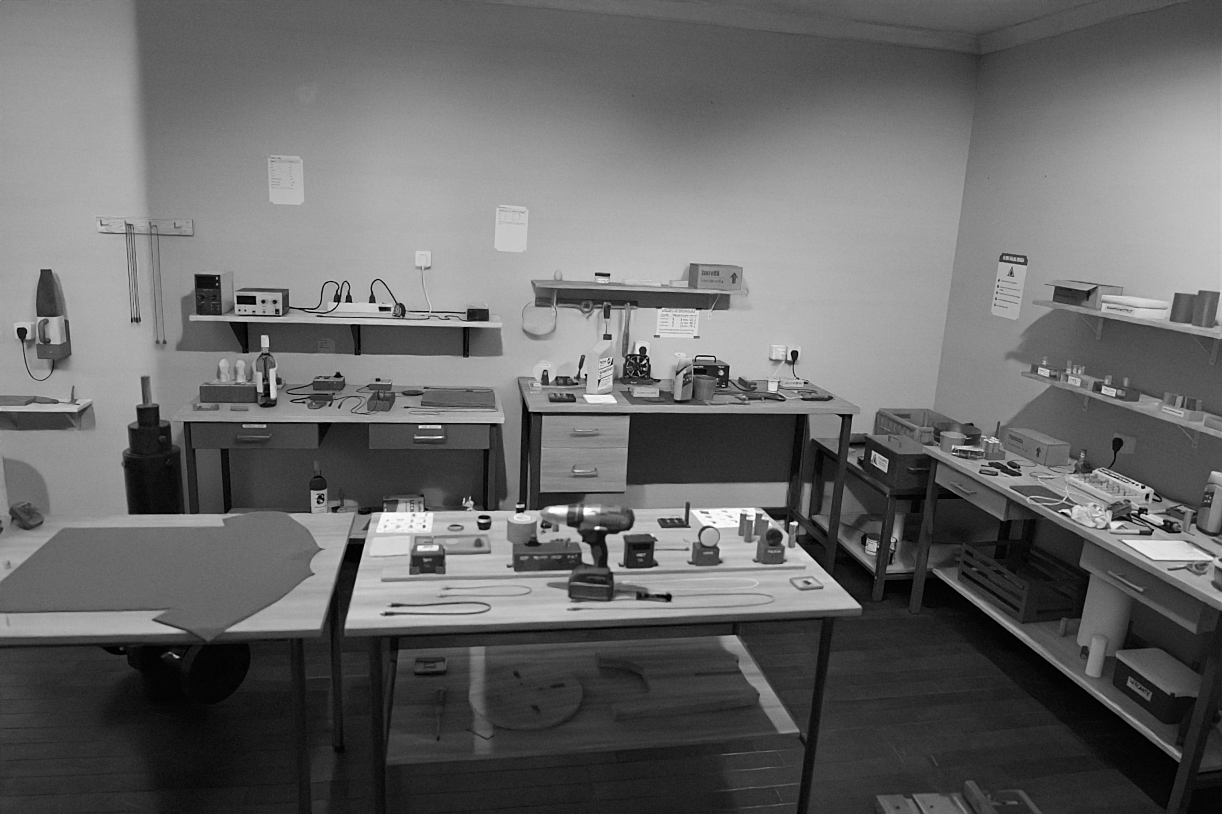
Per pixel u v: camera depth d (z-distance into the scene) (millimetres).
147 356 3723
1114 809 2440
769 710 2260
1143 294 3114
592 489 3659
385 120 3674
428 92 3679
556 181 3872
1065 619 3033
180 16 3427
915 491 3646
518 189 3849
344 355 3883
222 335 3762
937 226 4269
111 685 2798
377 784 1923
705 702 2231
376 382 3825
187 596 1861
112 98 3452
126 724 2597
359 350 3886
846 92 4019
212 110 3536
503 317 3977
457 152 3762
